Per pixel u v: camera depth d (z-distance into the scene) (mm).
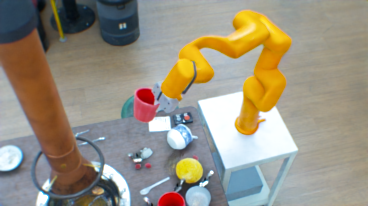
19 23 859
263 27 1412
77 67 3079
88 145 1857
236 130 1991
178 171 1735
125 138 1889
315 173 2686
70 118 2817
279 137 1983
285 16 3537
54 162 1329
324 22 3527
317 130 2879
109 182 1833
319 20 3537
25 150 1824
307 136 2846
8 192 1707
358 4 3703
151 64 3134
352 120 2947
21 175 1754
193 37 3323
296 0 3671
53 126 1175
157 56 3184
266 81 1643
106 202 1827
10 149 1790
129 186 1756
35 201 1693
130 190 1746
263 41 1436
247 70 3155
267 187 2456
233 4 3584
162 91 1381
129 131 1911
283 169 2093
